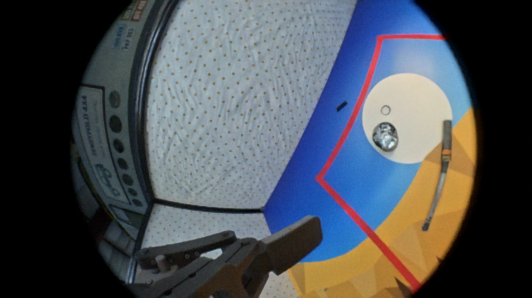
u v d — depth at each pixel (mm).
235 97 469
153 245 304
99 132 575
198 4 204
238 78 434
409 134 217
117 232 1393
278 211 722
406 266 105
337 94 497
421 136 181
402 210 193
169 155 463
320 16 363
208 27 280
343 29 424
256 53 403
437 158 132
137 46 474
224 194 697
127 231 1430
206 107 443
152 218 420
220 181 641
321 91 589
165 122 394
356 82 404
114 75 469
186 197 608
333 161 469
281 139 649
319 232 60
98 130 557
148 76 271
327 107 546
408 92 213
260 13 307
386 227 216
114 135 740
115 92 556
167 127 407
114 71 448
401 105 240
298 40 417
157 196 523
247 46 376
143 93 281
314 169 553
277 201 757
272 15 324
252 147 612
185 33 257
